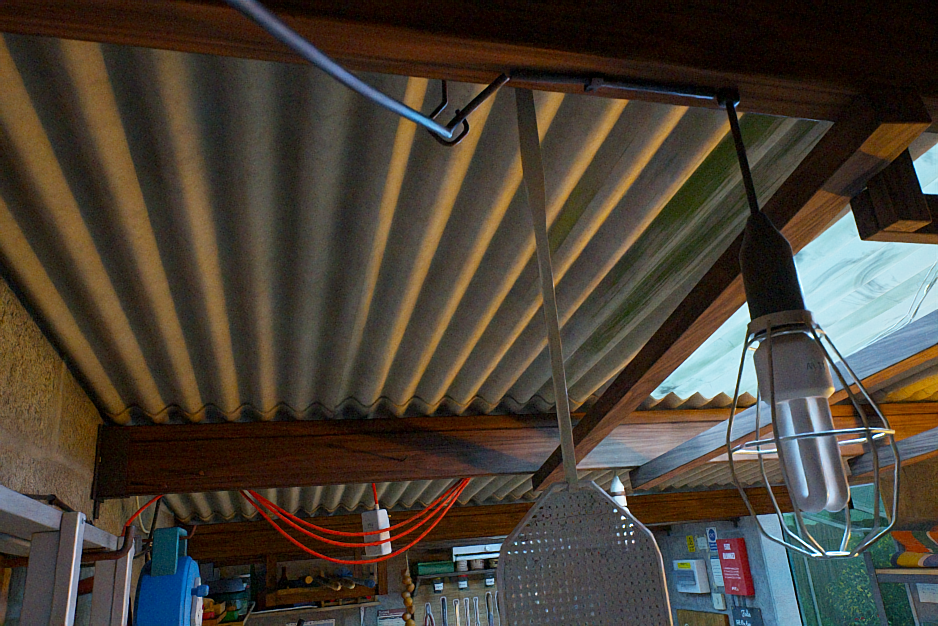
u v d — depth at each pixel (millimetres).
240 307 1055
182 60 606
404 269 987
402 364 1346
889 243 1108
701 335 836
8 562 884
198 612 1206
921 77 525
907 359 984
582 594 386
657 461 1595
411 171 808
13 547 789
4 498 576
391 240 940
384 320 1143
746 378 1671
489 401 1569
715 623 4033
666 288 1122
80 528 734
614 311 1227
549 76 459
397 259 979
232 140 706
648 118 747
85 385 1272
